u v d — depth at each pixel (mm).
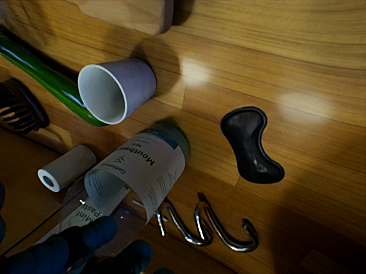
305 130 193
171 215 335
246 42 179
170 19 177
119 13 181
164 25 173
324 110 178
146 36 217
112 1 179
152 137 227
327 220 228
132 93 195
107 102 233
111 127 311
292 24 161
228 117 217
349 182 199
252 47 179
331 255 248
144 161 197
